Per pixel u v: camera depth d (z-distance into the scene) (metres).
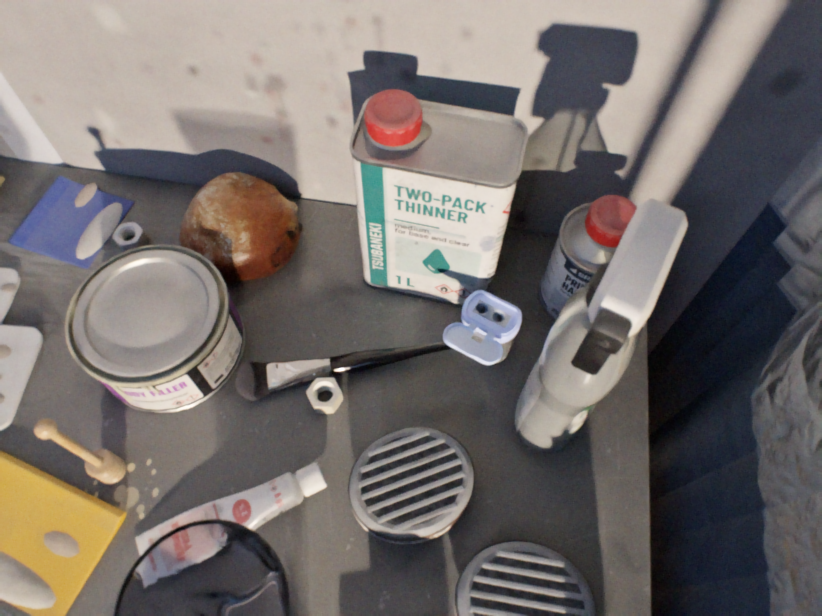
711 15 0.378
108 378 0.454
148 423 0.497
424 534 0.425
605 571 0.447
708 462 0.462
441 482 0.437
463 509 0.436
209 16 0.439
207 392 0.499
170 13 0.442
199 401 0.501
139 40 0.468
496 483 0.476
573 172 0.513
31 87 0.533
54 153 0.608
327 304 0.548
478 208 0.427
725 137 0.456
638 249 0.299
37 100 0.546
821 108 0.421
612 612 0.434
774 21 0.374
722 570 0.416
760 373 0.423
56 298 0.550
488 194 0.412
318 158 0.551
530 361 0.523
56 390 0.510
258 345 0.529
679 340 0.666
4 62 0.512
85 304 0.475
